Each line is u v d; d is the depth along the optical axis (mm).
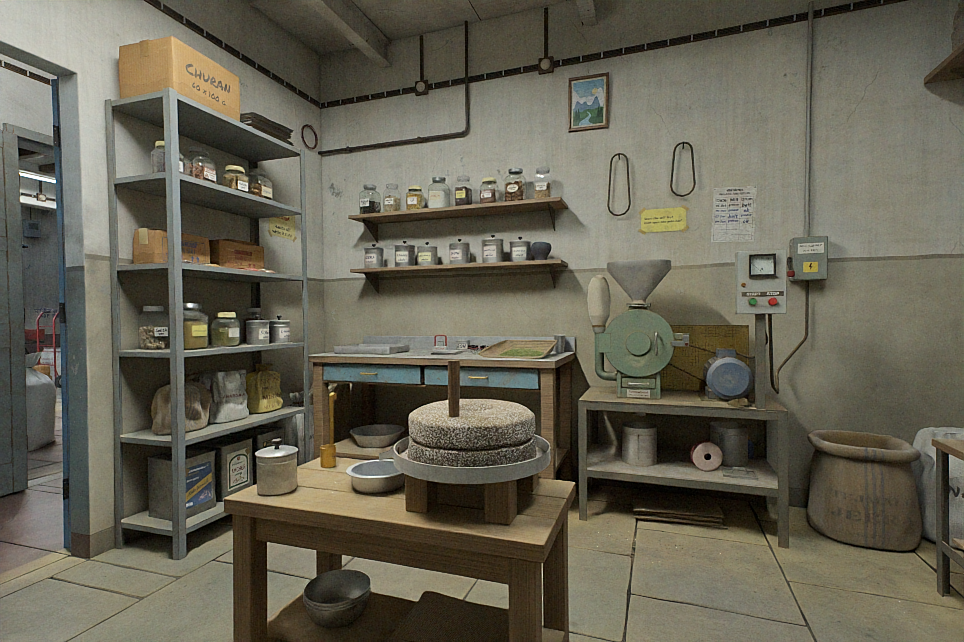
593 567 2049
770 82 2681
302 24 3248
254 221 3029
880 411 2551
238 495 1319
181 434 2155
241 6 2968
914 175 2486
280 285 3249
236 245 2705
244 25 2987
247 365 2991
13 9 1945
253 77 3047
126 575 2037
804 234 2627
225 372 2557
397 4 3040
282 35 3283
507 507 1108
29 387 3990
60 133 2211
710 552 2176
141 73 2199
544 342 2922
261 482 1314
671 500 2621
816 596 1846
